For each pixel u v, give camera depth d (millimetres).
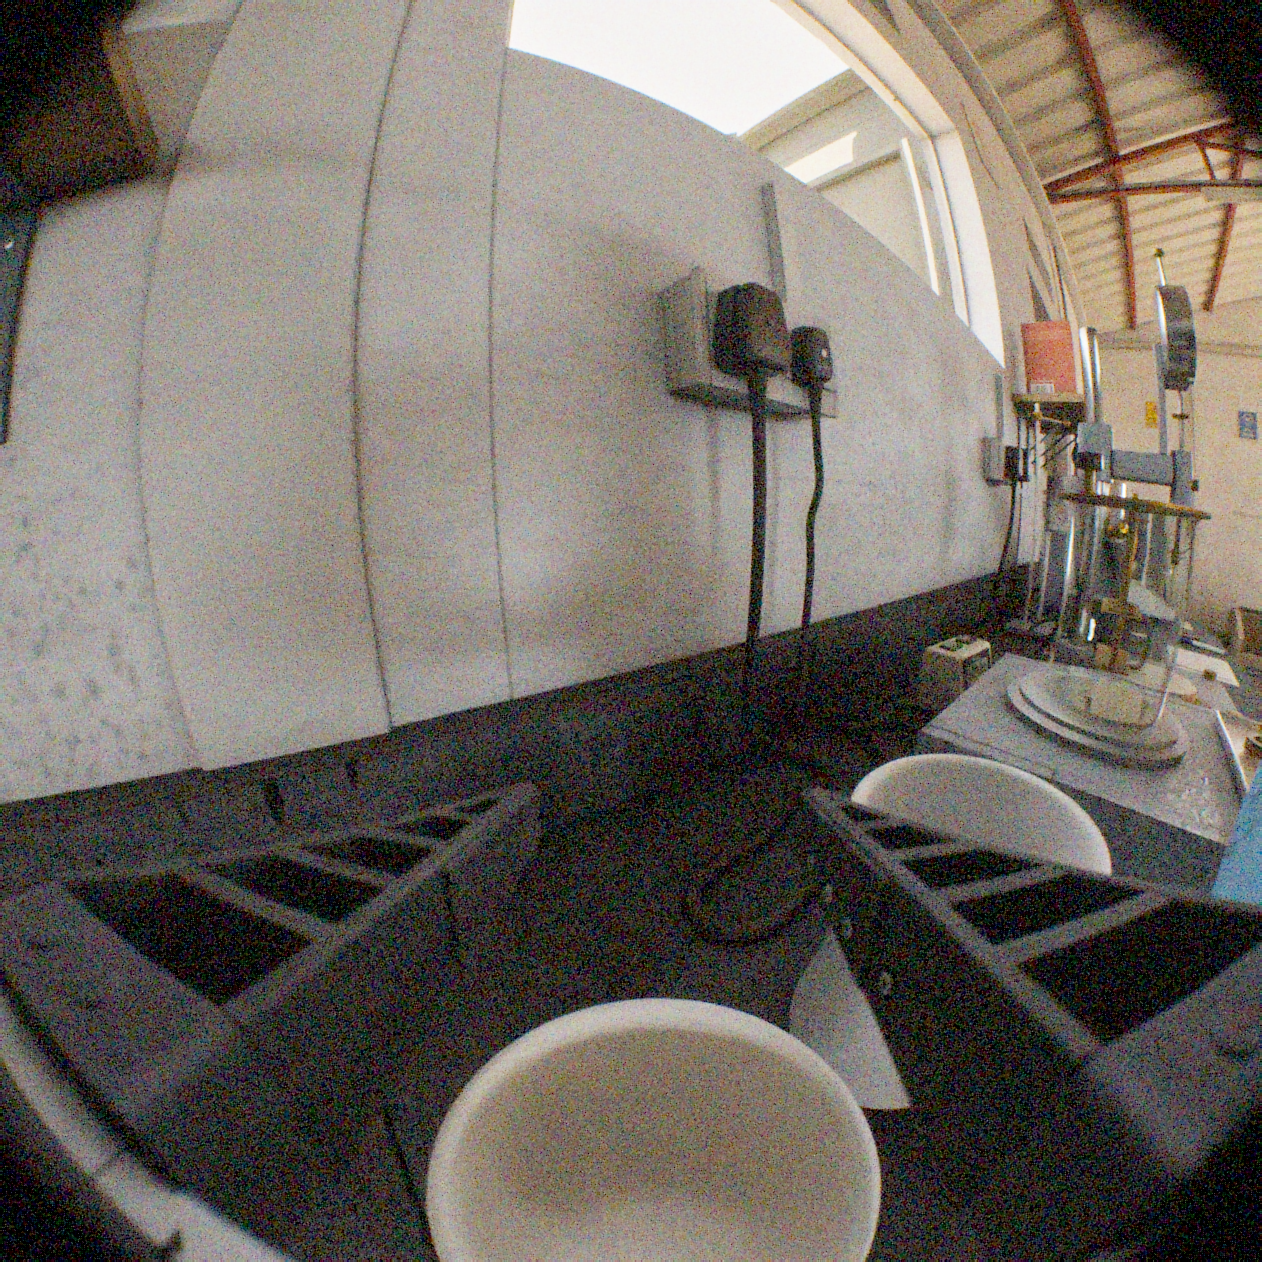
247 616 193
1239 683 350
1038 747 186
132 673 164
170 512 159
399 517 235
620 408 292
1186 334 193
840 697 468
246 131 109
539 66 181
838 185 928
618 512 310
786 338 263
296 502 196
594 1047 93
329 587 215
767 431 370
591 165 230
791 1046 77
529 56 174
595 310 265
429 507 243
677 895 238
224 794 180
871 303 427
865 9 327
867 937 50
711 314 263
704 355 269
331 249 166
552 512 284
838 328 400
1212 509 1978
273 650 204
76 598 138
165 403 144
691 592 360
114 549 148
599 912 228
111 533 146
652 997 174
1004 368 775
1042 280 1139
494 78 171
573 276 250
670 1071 101
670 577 346
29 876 105
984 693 259
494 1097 73
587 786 307
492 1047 146
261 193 132
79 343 106
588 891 244
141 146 70
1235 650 1740
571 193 231
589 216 242
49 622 129
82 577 139
